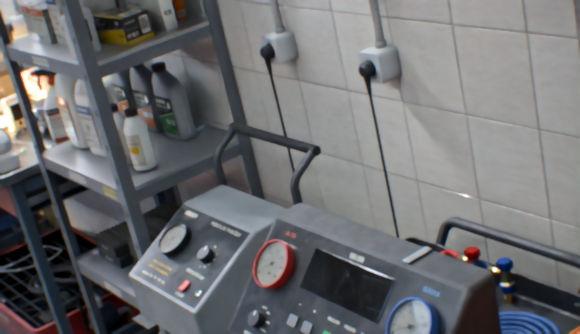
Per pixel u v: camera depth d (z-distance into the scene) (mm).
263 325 2019
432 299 1731
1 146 3210
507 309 2088
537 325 1999
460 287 1697
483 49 2060
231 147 2945
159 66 3008
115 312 3678
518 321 2018
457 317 1683
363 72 2268
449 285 1715
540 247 2086
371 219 2635
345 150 2604
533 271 2207
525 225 2169
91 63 2632
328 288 1919
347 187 2666
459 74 2148
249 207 2599
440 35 2146
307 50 2562
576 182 2000
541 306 2072
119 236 3257
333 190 2727
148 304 2631
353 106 2500
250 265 2472
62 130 3341
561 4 1853
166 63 3219
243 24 2757
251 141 2980
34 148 3220
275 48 2565
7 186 3279
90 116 2990
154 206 3762
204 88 3082
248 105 2910
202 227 2599
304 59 2589
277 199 2994
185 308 2436
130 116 2824
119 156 2732
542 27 1911
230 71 2887
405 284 1787
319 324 1906
